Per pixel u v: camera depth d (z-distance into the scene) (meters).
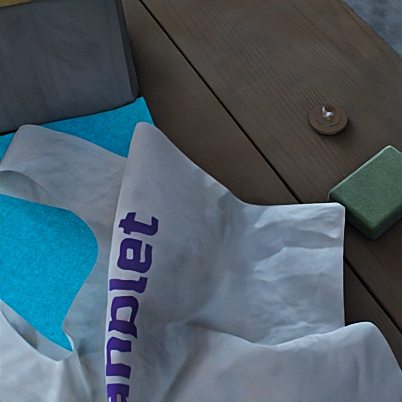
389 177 0.544
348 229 0.540
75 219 0.556
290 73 0.632
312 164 0.576
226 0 0.690
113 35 0.564
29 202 0.567
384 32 1.804
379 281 0.515
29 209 0.564
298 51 0.646
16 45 0.550
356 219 0.531
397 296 0.507
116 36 0.566
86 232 0.549
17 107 0.594
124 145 0.594
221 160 0.583
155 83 0.635
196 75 0.638
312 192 0.561
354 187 0.541
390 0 1.867
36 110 0.600
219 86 0.629
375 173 0.547
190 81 0.634
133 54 0.657
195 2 0.691
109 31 0.560
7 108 0.592
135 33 0.672
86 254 0.538
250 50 0.651
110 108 0.613
